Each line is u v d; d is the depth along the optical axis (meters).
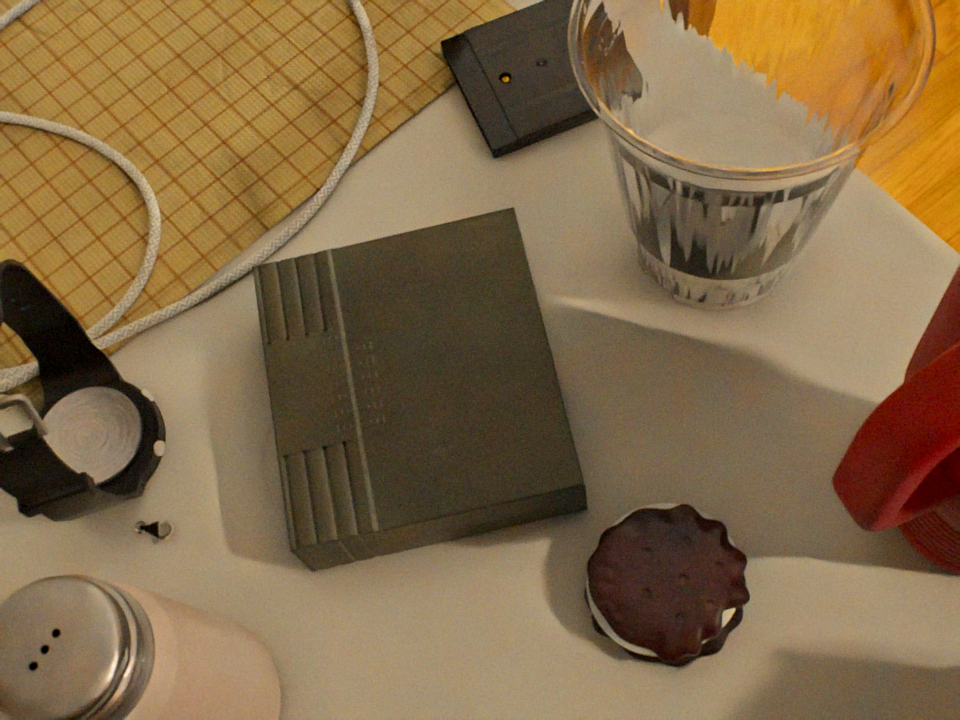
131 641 0.274
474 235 0.398
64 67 0.483
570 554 0.375
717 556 0.352
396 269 0.396
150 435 0.400
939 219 1.243
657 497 0.380
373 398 0.377
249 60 0.473
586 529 0.378
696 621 0.344
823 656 0.353
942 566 0.355
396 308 0.390
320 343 0.387
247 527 0.391
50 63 0.484
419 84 0.458
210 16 0.485
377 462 0.368
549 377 0.373
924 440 0.223
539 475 0.360
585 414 0.395
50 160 0.463
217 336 0.423
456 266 0.394
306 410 0.377
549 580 0.372
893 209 0.415
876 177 1.273
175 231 0.442
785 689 0.350
